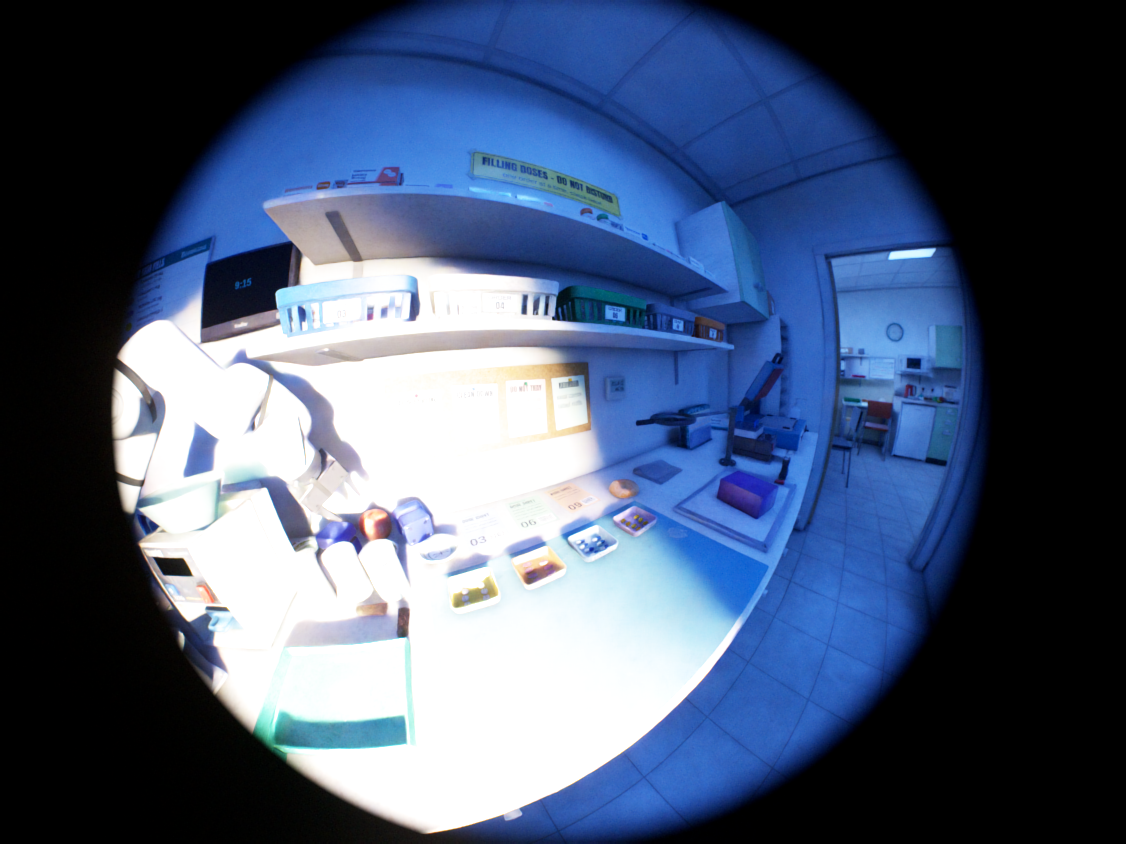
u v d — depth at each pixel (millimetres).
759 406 1064
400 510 452
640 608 275
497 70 376
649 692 147
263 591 150
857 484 1285
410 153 380
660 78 382
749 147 619
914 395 1106
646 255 561
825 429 996
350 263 391
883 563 486
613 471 801
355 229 291
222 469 258
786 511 391
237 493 197
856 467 1552
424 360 524
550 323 409
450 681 168
